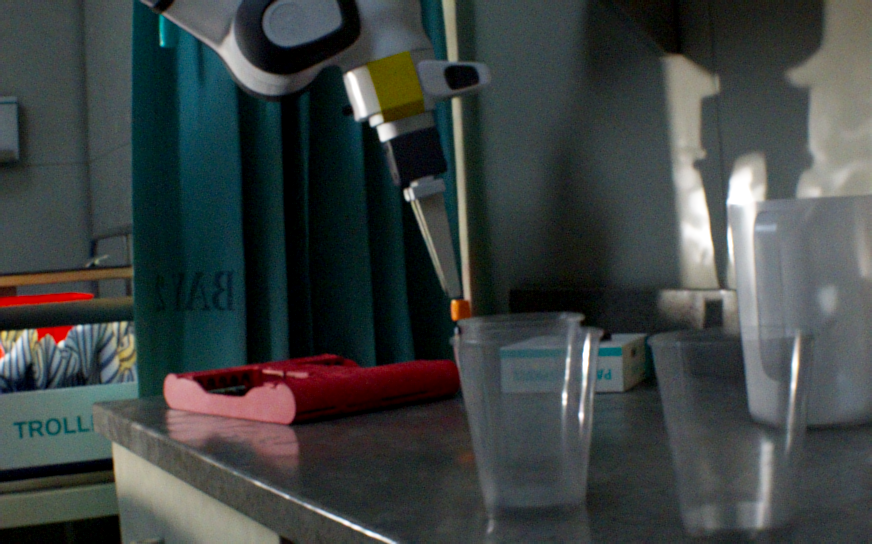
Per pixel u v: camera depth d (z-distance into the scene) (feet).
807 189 3.027
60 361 4.751
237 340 3.963
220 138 4.001
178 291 4.261
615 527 1.676
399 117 3.421
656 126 3.581
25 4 10.728
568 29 3.953
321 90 4.309
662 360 3.565
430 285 4.506
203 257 4.116
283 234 4.002
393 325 4.301
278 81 3.417
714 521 1.657
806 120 3.005
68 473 4.581
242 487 2.315
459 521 1.787
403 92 3.374
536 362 3.245
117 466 3.556
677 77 3.469
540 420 2.758
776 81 3.092
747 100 3.205
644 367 3.395
